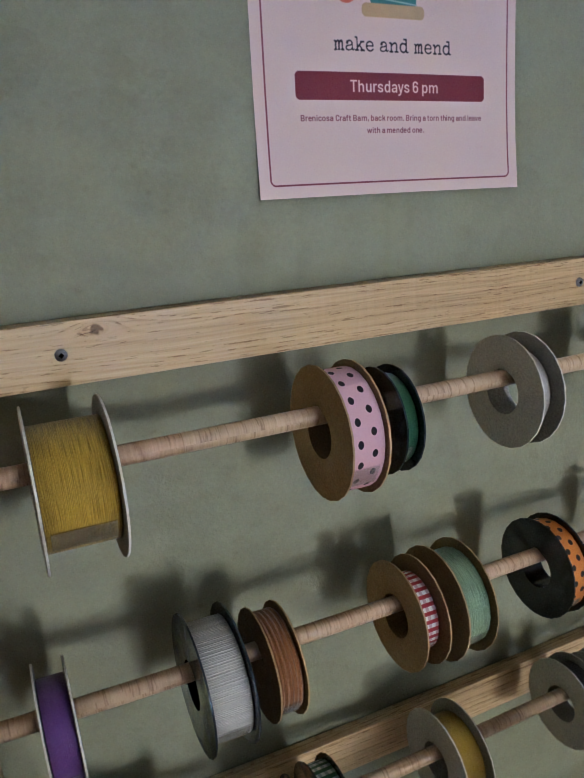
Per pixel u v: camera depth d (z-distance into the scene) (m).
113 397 0.447
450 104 0.500
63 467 0.333
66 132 0.398
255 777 0.553
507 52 0.510
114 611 0.482
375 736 0.599
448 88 0.497
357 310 0.491
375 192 0.489
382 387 0.424
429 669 0.629
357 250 0.497
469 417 0.578
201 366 0.467
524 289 0.551
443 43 0.486
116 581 0.478
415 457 0.426
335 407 0.396
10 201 0.394
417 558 0.481
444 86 0.495
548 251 0.572
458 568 0.479
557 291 0.567
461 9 0.486
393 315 0.505
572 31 0.532
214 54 0.423
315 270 0.486
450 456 0.579
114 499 0.341
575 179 0.567
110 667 0.491
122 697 0.401
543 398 0.441
